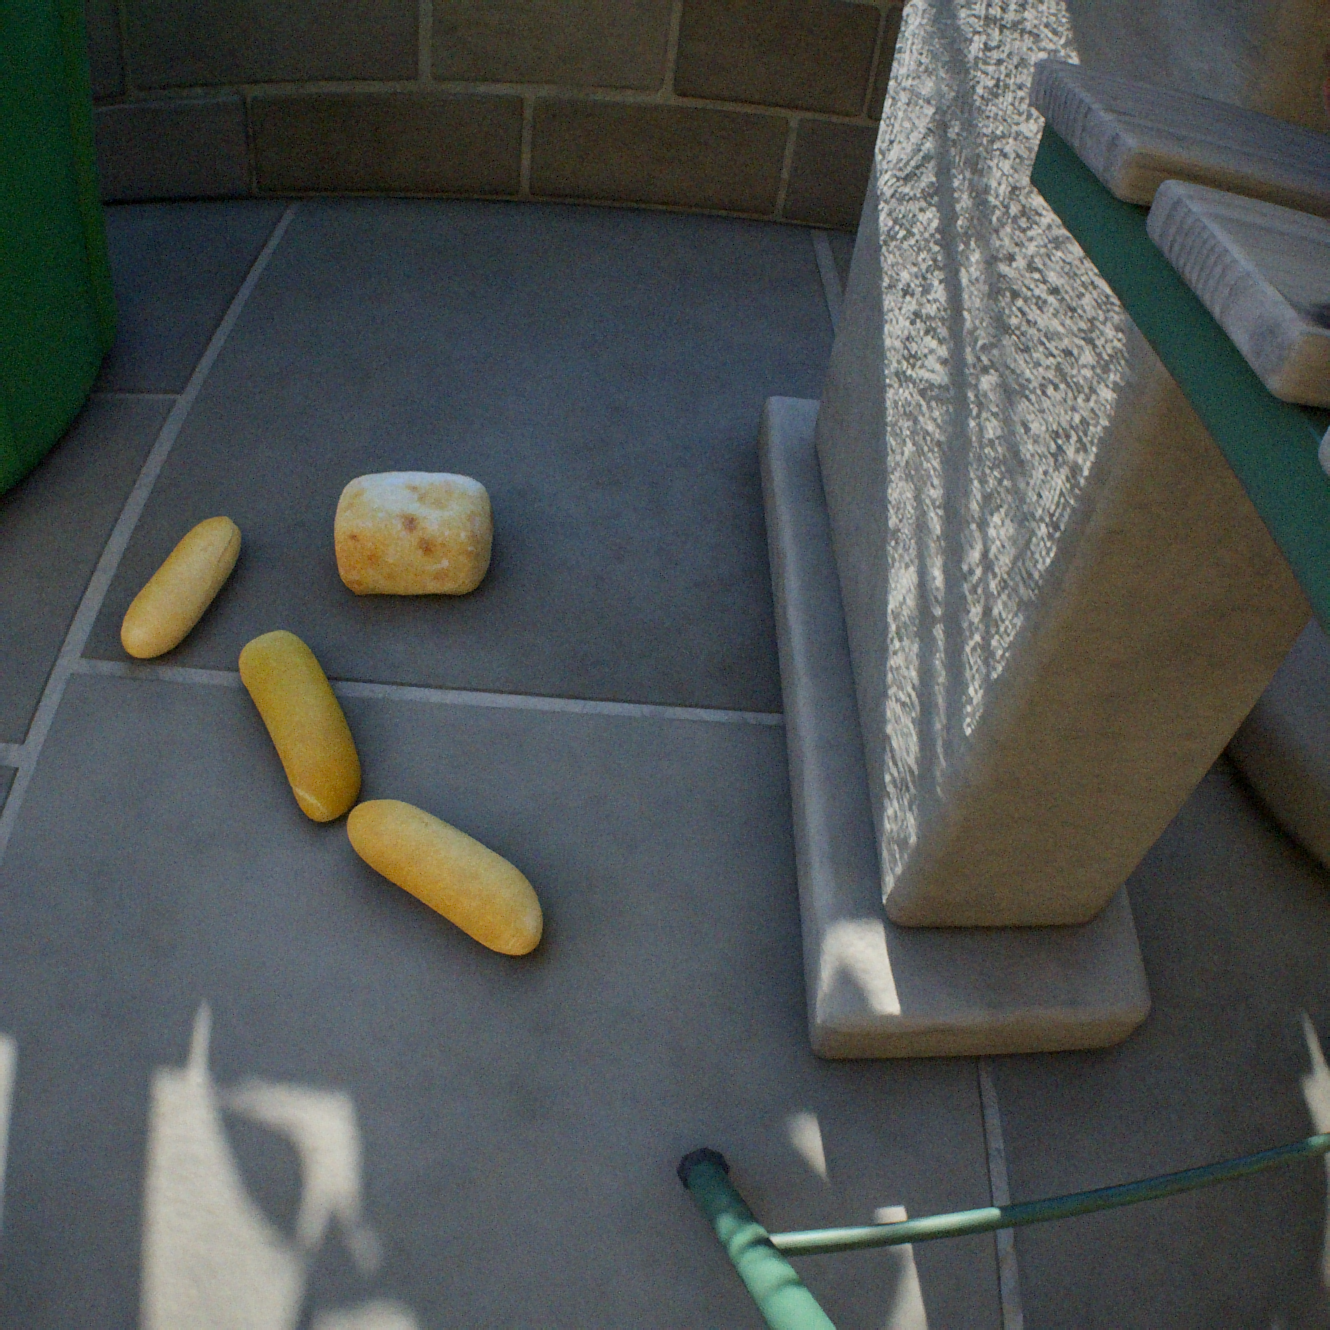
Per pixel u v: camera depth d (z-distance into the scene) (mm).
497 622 725
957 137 470
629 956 575
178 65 981
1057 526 361
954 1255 474
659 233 1106
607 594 751
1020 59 386
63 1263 419
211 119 1028
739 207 1135
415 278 1007
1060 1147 514
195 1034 515
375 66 1004
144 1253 432
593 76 1022
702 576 771
